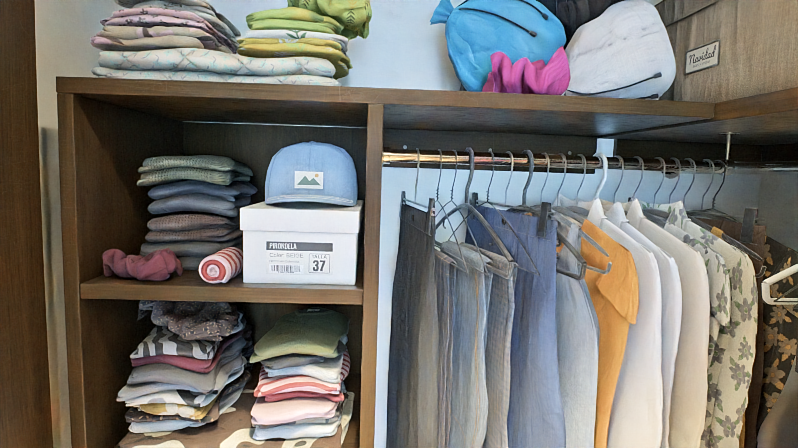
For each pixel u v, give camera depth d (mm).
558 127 1056
